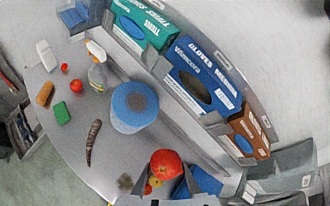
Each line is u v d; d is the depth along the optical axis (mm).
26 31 362
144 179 148
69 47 530
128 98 377
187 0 222
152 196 412
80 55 549
